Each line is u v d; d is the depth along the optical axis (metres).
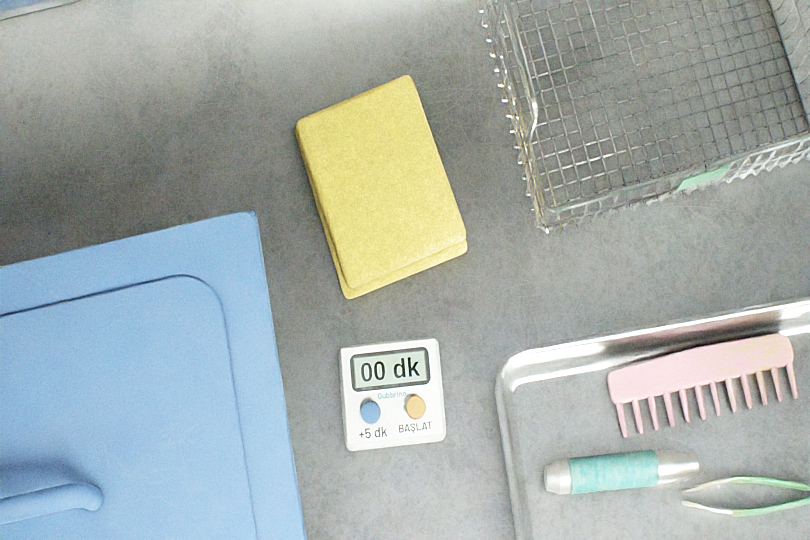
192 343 0.786
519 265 0.961
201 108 0.993
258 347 0.789
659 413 0.933
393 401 0.915
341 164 0.955
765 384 0.938
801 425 0.930
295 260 0.963
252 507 0.766
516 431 0.930
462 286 0.958
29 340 0.787
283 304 0.955
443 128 0.988
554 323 0.951
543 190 0.897
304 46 1.004
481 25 1.008
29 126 0.990
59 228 0.970
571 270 0.960
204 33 1.008
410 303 0.955
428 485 0.923
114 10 1.013
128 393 0.779
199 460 0.769
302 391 0.940
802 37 0.970
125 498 0.764
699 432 0.930
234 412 0.776
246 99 0.994
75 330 0.788
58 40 1.007
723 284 0.957
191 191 0.976
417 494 0.921
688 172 0.900
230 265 0.801
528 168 0.937
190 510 0.762
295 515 0.765
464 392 0.939
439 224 0.944
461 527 0.916
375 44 1.004
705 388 0.937
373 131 0.961
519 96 0.914
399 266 0.940
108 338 0.787
